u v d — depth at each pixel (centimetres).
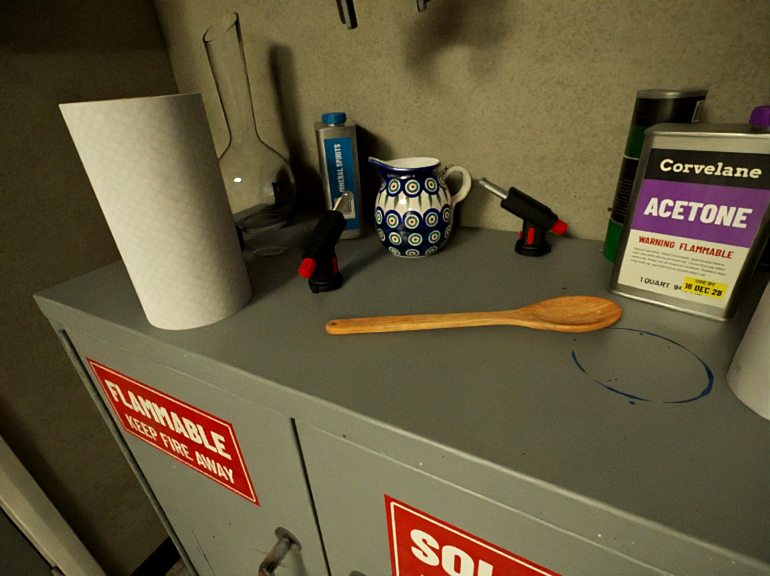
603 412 30.5
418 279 52.2
